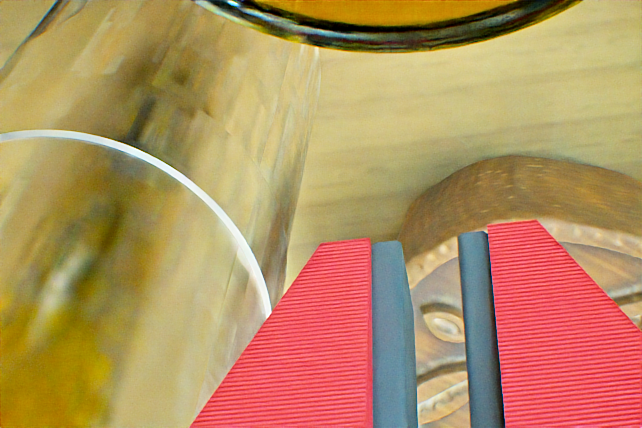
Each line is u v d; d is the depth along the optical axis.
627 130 0.243
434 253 0.215
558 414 0.075
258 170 0.174
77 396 0.116
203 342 0.137
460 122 0.245
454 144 0.247
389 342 0.085
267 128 0.186
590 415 0.075
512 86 0.241
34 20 0.243
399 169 0.250
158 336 0.130
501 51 0.238
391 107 0.245
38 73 0.174
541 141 0.245
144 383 0.124
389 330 0.086
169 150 0.158
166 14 0.194
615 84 0.239
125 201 0.145
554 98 0.241
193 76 0.179
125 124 0.159
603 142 0.244
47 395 0.114
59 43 0.184
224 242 0.154
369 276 0.089
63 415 0.113
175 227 0.147
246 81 0.189
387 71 0.242
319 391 0.080
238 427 0.079
